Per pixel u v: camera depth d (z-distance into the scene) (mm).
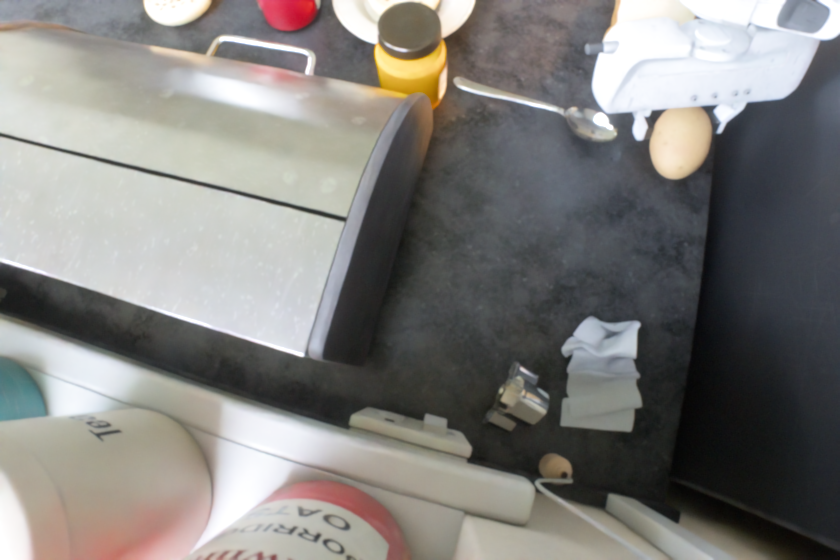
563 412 427
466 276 458
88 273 271
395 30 400
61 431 189
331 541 179
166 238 276
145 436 234
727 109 442
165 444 244
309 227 277
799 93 417
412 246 465
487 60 513
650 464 416
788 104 430
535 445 422
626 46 373
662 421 425
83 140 297
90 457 186
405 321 448
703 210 472
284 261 272
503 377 436
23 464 153
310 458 276
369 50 517
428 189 478
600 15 528
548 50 516
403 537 256
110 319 450
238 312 265
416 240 466
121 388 285
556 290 454
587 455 419
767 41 364
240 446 277
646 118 461
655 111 498
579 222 469
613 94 404
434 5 510
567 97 502
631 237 466
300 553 158
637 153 487
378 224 328
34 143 406
